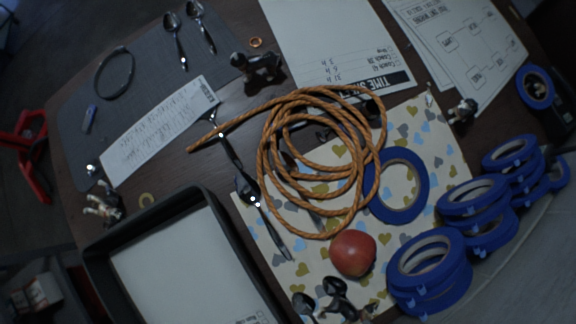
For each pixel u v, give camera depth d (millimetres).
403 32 392
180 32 370
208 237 333
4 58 1097
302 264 340
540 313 147
